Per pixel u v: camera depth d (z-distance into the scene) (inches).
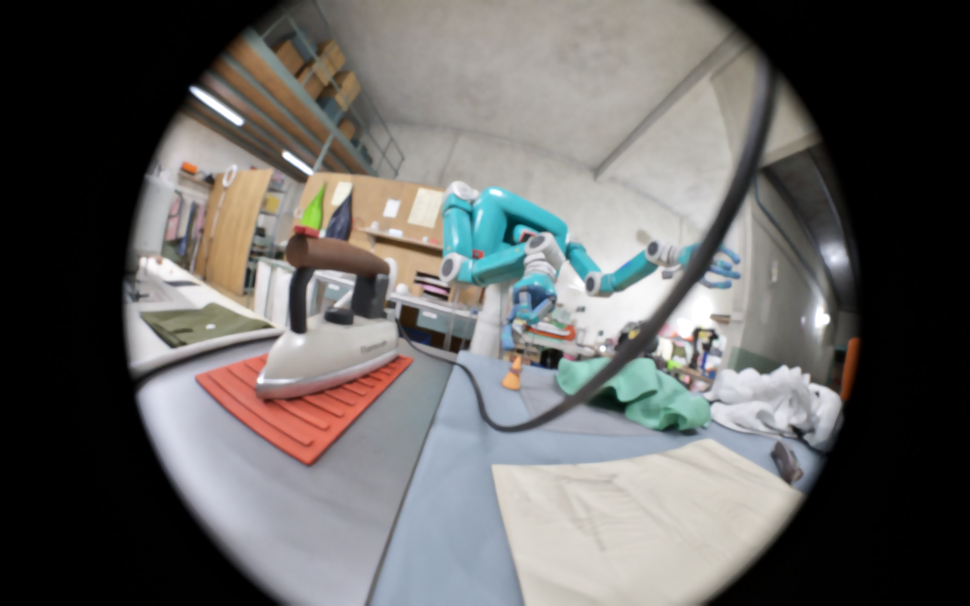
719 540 1.98
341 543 2.16
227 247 81.96
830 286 53.59
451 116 161.08
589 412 10.56
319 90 77.95
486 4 55.03
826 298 52.74
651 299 198.28
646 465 5.85
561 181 189.21
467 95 132.52
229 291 82.69
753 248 43.40
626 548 2.62
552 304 14.07
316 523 2.30
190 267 72.34
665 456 6.39
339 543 2.14
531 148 185.06
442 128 179.40
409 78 116.45
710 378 54.33
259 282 67.12
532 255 16.87
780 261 45.63
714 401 15.80
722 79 40.28
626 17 43.49
